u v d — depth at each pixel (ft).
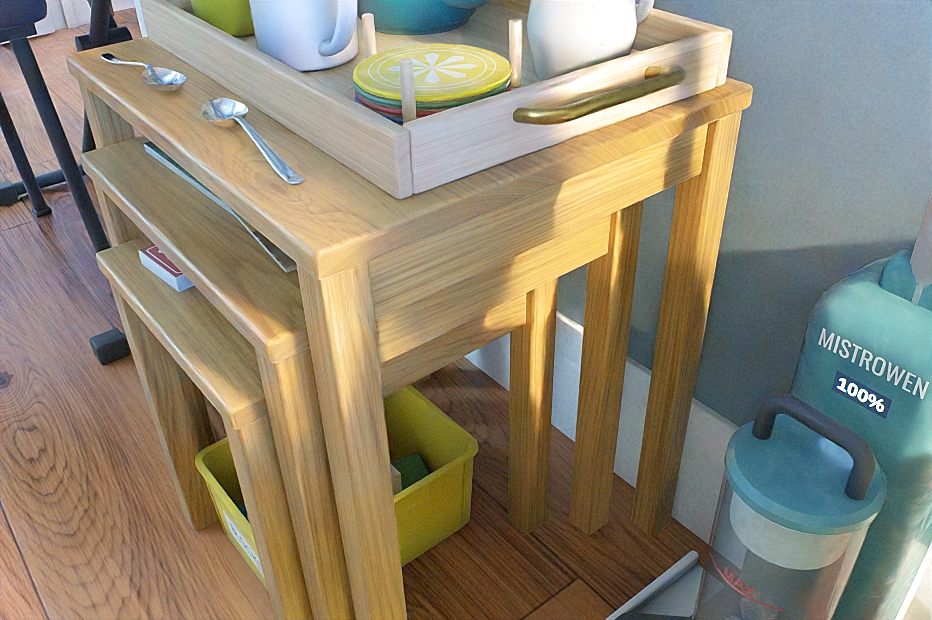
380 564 1.851
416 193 1.500
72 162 3.613
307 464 1.755
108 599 2.605
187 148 1.704
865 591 1.718
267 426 1.814
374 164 1.499
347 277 1.421
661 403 2.454
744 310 2.318
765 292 2.235
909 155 1.777
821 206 1.999
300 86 1.634
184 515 2.866
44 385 3.495
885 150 1.817
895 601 1.833
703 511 2.684
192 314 2.011
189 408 2.750
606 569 2.659
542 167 1.594
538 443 2.565
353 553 1.842
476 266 1.649
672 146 1.886
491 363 3.423
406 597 2.591
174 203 1.999
